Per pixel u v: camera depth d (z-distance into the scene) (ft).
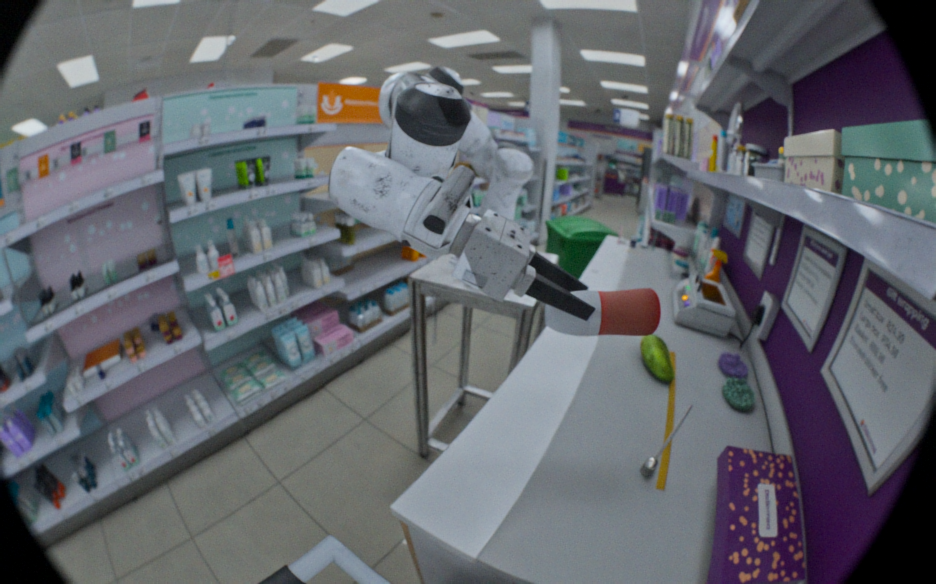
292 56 14.795
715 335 2.388
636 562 0.759
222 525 2.449
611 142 38.175
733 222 3.386
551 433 1.574
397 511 1.121
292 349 4.942
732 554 0.443
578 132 40.359
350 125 6.334
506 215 3.168
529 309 2.724
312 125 4.326
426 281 3.119
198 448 3.307
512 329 7.939
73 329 1.999
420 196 1.133
